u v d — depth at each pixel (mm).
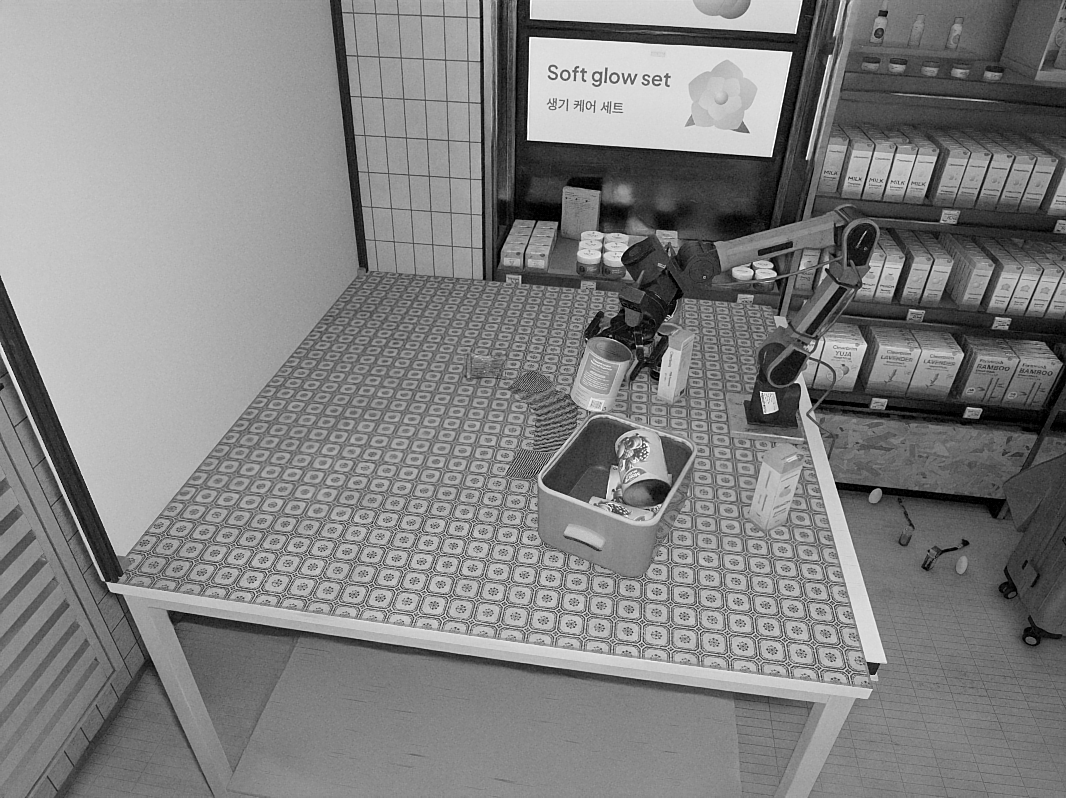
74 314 971
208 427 1336
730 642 1031
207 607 1101
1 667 1420
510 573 1128
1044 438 2295
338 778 1463
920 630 2093
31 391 889
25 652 1491
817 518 1249
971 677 1962
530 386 1560
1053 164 1871
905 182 1952
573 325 1803
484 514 1236
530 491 1288
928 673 1972
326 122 1701
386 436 1408
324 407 1483
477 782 1466
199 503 1237
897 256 2067
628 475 1120
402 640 1074
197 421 1298
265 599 1071
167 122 1121
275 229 1512
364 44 1916
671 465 1257
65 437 951
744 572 1142
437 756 1510
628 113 2285
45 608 1529
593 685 1661
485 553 1162
